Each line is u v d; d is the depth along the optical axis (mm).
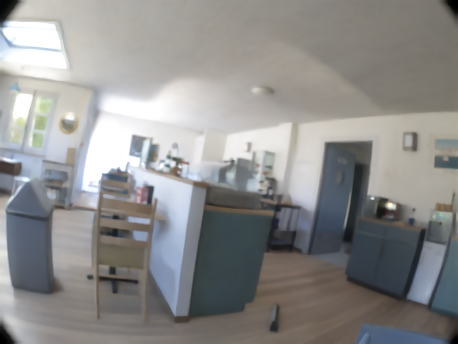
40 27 2157
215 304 1743
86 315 1266
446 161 2243
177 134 7637
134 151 6995
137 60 2892
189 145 7859
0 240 1663
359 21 1435
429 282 1898
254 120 5324
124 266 1412
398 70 1899
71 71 3284
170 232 1829
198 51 2538
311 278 2943
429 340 242
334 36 1755
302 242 4351
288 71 2686
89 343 996
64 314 1161
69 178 3895
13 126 3452
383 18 1281
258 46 2247
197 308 1702
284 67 2605
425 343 246
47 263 1311
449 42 1116
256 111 4615
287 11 1585
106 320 1304
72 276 1724
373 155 3333
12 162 3005
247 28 1948
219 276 1745
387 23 1315
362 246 2770
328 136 4211
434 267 1899
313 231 4225
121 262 1424
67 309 1233
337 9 1388
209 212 1676
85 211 4229
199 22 1936
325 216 4333
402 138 2911
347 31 1621
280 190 4895
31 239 1239
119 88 4189
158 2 1631
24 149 3635
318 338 1507
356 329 1607
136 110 5952
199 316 1705
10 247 1128
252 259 1881
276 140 5512
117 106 5698
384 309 1949
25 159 3671
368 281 2555
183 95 4290
